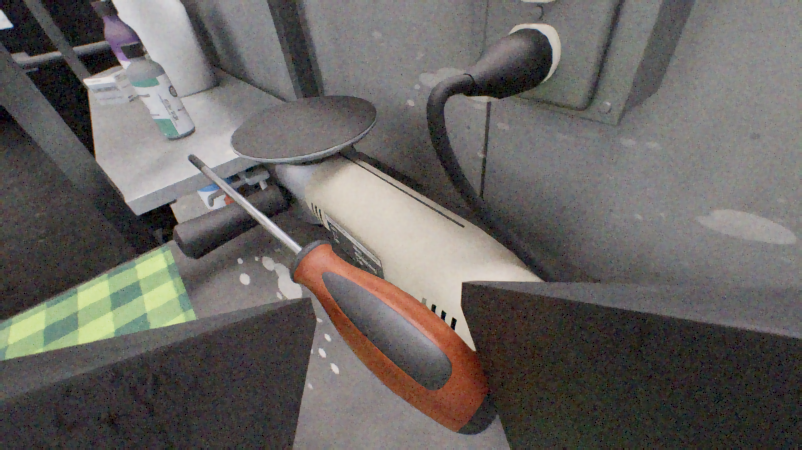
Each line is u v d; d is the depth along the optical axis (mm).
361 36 390
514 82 159
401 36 338
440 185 415
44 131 343
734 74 166
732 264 208
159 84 512
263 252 347
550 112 253
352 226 262
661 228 231
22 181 2665
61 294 332
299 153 268
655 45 154
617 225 256
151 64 501
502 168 320
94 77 766
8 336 296
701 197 203
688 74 180
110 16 519
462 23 275
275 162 269
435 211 236
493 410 84
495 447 192
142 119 677
